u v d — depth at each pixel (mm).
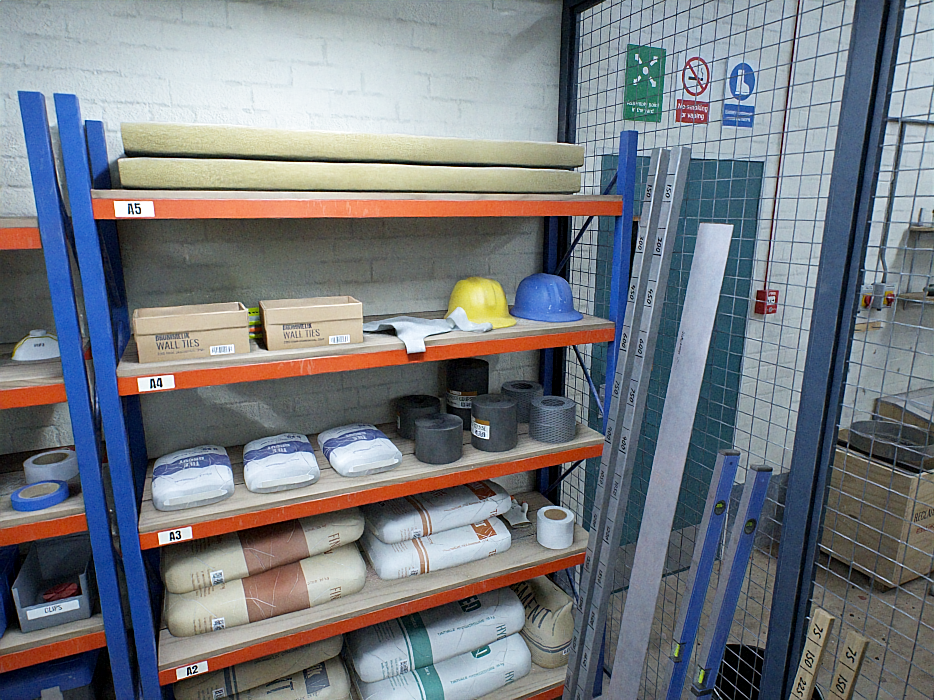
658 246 1704
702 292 1618
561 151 1720
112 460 1392
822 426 1365
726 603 1550
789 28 2560
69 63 1570
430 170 1566
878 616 2715
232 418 1939
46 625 1451
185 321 1439
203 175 1349
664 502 1715
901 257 3227
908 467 2833
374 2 1849
